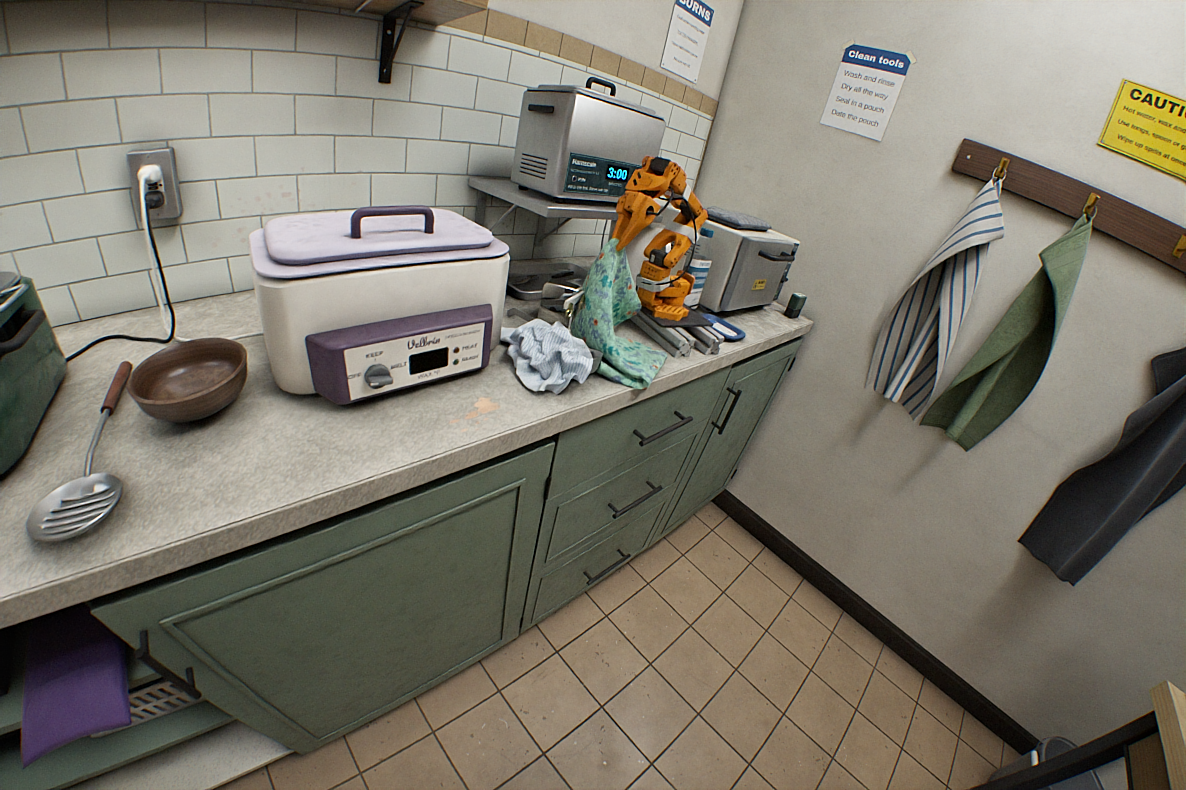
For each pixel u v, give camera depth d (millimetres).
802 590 1379
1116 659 612
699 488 1331
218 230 593
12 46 238
